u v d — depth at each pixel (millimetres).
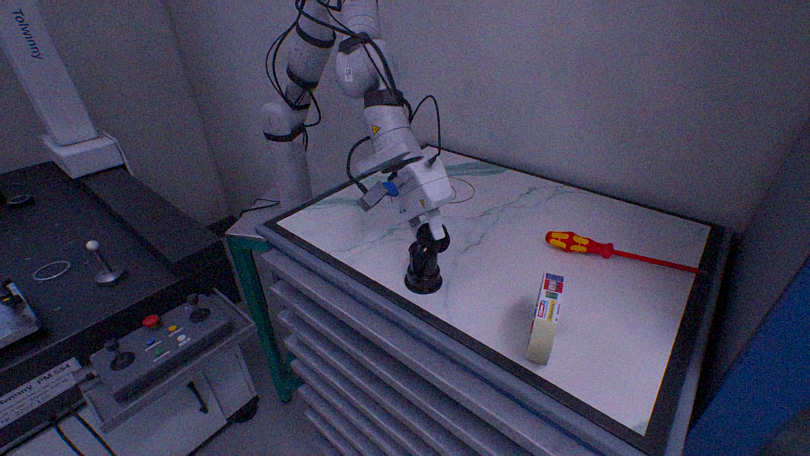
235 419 1417
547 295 454
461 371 543
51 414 854
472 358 520
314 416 1076
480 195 887
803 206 445
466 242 734
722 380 464
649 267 662
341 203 869
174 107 2064
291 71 939
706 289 616
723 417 469
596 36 778
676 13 685
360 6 664
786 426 430
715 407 470
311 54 879
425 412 606
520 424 478
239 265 1152
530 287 627
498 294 615
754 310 453
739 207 747
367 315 636
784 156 674
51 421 934
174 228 1073
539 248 714
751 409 443
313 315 753
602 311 580
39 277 993
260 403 1549
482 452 546
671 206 824
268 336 1324
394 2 1048
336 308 653
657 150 796
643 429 431
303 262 727
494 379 502
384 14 1086
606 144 855
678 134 760
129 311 907
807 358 385
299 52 880
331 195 902
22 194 1384
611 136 841
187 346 857
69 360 844
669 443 422
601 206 835
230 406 1375
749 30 635
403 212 659
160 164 2108
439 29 996
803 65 613
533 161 986
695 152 755
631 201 852
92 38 1715
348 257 703
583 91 838
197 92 2083
